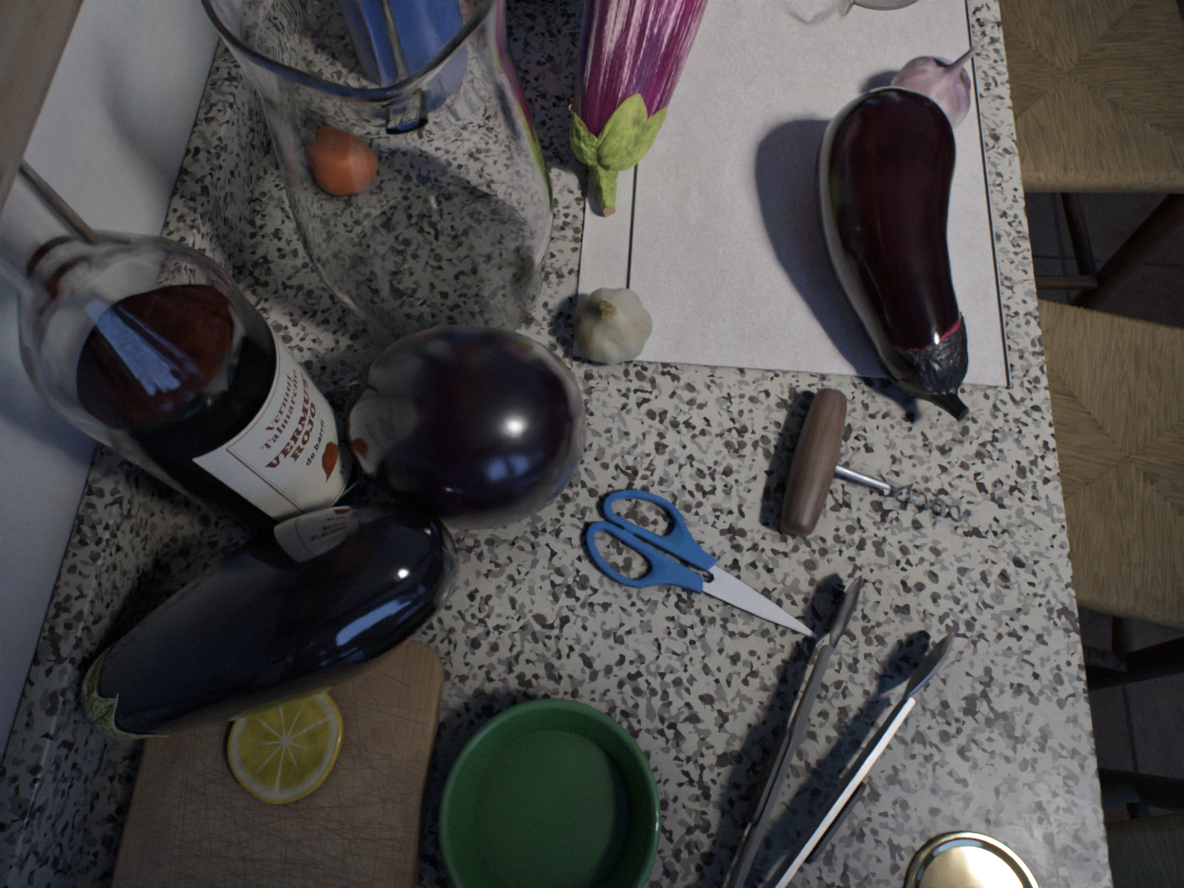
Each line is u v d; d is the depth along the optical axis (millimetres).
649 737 447
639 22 493
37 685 401
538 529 486
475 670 458
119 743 444
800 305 537
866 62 608
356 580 371
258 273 546
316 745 424
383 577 375
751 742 446
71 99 406
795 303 537
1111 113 930
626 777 429
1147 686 1341
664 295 539
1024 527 488
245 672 371
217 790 422
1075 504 770
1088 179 898
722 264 547
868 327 498
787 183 570
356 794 421
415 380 402
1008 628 467
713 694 454
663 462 501
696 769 441
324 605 367
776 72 604
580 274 544
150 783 423
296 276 545
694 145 581
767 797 417
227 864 410
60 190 403
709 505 492
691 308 536
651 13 490
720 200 565
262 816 418
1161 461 788
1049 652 463
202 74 528
